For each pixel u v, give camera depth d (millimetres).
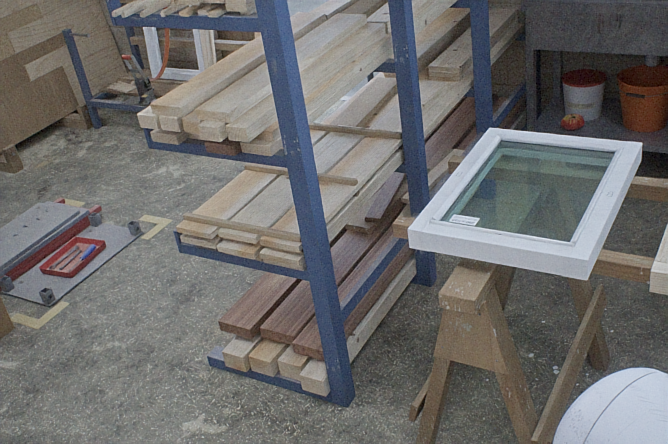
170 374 2937
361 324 2845
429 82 3423
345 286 2943
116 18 2260
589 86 3697
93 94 5376
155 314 3274
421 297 3128
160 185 4286
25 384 3002
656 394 476
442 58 3540
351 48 2590
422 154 2896
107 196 4259
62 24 5175
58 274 3597
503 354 1998
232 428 2657
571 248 1821
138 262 3641
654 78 3690
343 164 2790
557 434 499
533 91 3654
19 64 4906
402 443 2500
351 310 2620
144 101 4810
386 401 2667
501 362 2003
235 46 4806
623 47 3332
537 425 2119
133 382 2927
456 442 2473
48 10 5107
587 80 3745
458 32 3920
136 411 2791
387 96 3385
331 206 2548
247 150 2260
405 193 3440
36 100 4992
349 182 2645
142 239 3816
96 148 4835
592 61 3961
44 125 5049
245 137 2169
